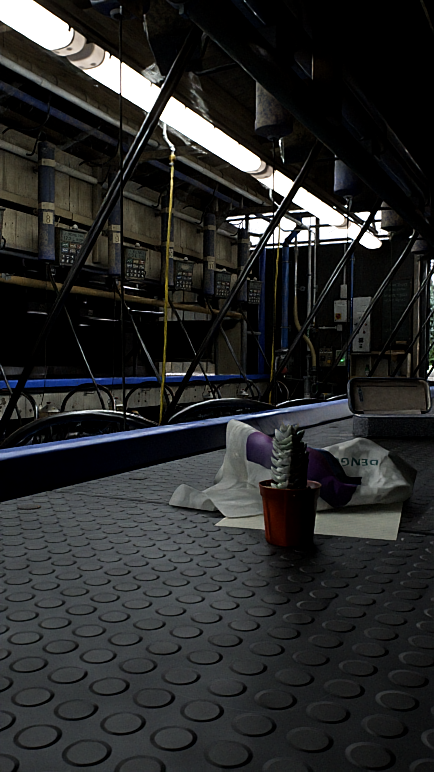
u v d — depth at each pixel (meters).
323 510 0.724
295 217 7.770
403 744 0.278
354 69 2.083
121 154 1.272
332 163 7.913
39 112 5.861
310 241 7.808
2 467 0.795
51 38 2.647
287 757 0.268
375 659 0.358
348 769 0.260
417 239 3.555
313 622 0.409
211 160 6.776
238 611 0.426
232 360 7.836
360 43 2.047
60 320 7.195
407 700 0.314
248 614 0.421
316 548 0.574
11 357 6.782
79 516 0.687
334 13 1.461
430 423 1.464
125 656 0.359
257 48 1.150
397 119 2.627
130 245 5.560
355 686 0.328
